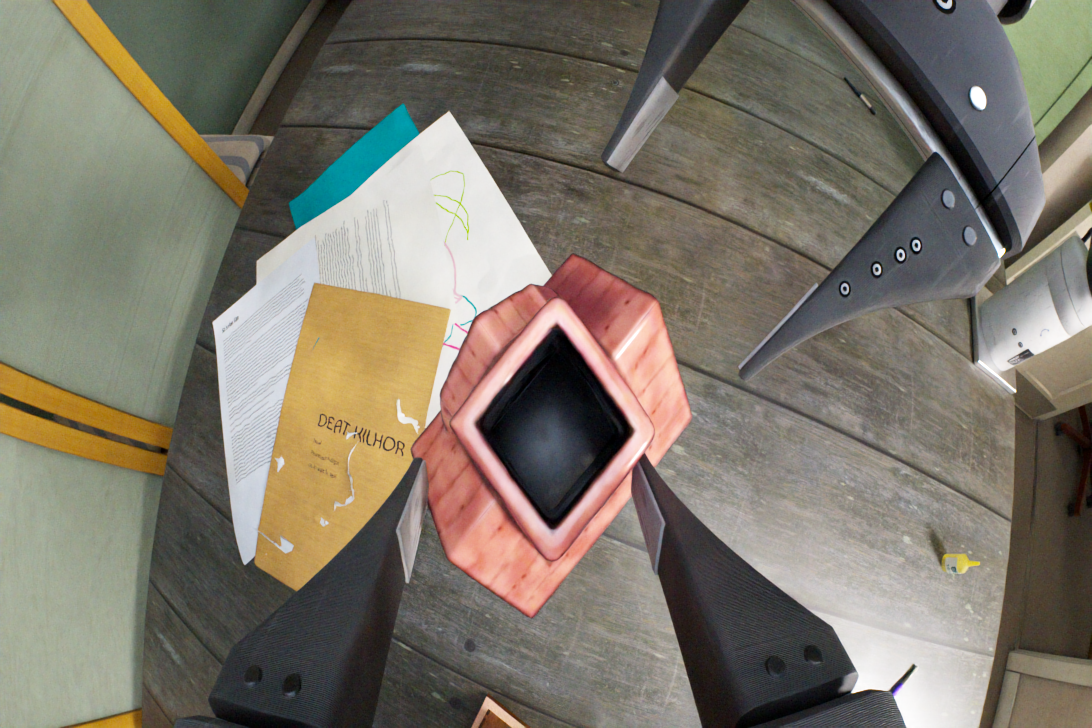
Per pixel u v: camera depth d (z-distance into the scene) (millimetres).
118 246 393
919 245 86
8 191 152
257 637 72
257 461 446
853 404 412
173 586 429
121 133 333
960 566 337
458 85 512
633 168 471
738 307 437
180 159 470
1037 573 1050
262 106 1666
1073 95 334
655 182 467
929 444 397
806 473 405
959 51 60
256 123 1652
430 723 390
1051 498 1089
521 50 515
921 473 393
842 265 103
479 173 483
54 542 309
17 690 176
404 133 504
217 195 579
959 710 338
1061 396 906
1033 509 1097
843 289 104
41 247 241
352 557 98
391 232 477
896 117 90
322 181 503
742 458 413
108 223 361
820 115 475
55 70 168
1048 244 587
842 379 417
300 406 448
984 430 391
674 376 151
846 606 380
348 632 79
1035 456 1131
